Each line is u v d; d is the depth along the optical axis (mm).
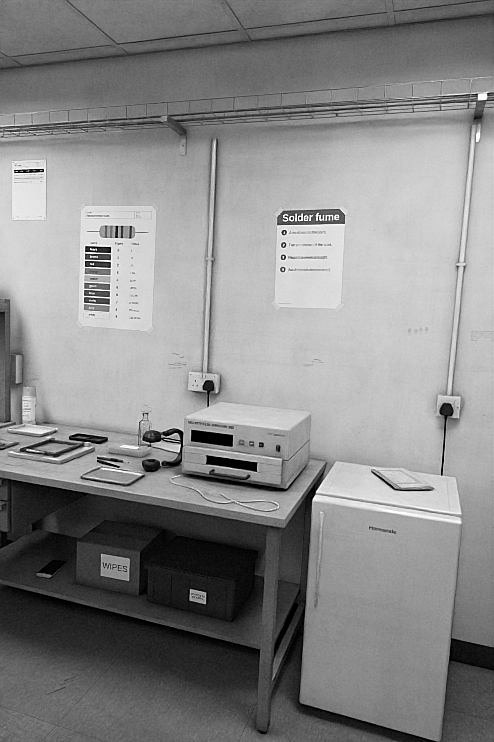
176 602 2243
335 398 2408
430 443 2297
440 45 2142
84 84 2656
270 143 2393
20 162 2813
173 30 2313
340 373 2391
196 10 2146
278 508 1833
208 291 2529
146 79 2550
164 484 2018
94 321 2764
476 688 2185
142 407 2723
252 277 2477
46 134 2709
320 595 1927
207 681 2149
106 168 2661
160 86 2531
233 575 2188
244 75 2401
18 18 2275
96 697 2033
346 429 2406
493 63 2090
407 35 2177
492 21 2078
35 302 2869
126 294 2691
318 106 2186
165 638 2410
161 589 2260
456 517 1786
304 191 2365
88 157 2687
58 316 2831
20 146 2807
